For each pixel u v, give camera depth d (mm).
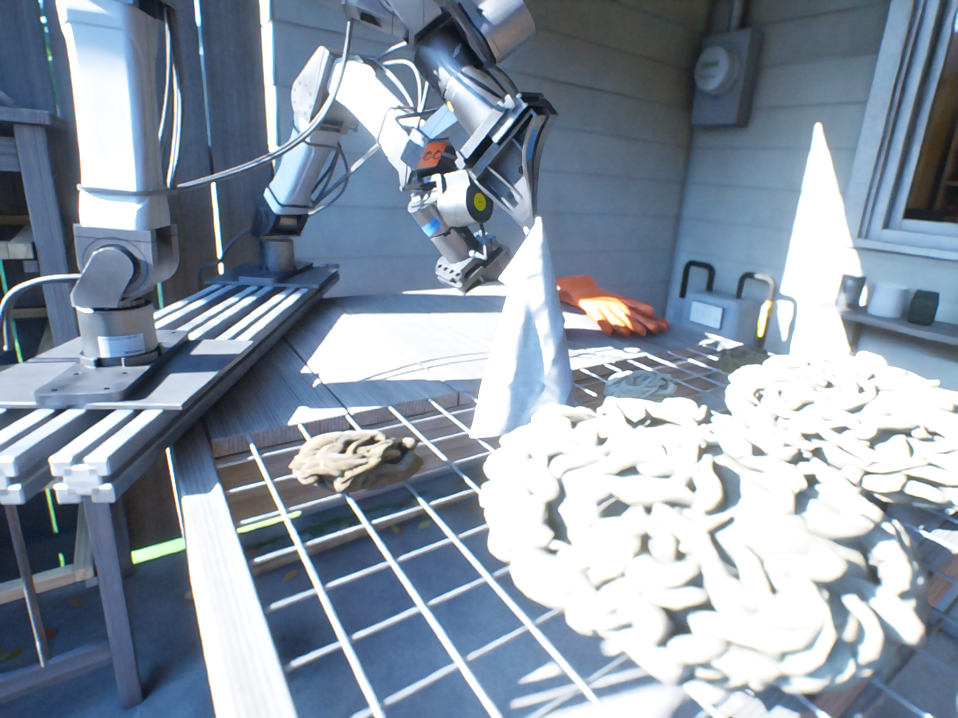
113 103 486
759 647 266
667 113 2252
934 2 1662
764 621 265
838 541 328
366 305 1078
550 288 585
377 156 1590
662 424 456
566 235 2102
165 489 1512
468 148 543
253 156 1419
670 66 2191
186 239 1381
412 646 1318
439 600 362
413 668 1260
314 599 1435
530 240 579
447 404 690
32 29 1120
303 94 850
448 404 690
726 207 2282
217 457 542
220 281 980
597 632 298
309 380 692
